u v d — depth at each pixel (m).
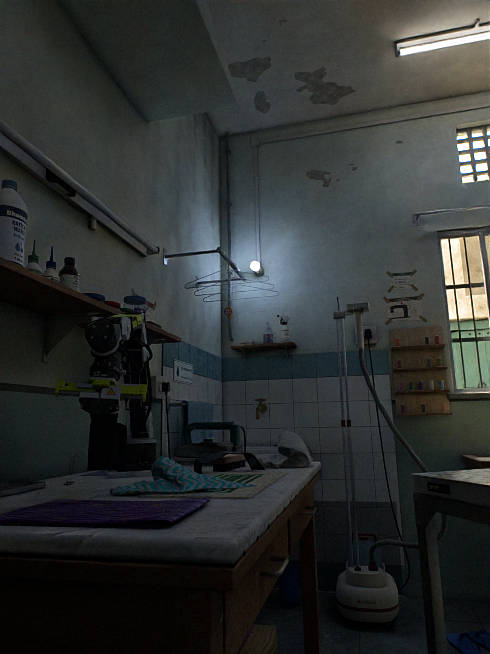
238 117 3.200
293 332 3.011
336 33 2.524
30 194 1.350
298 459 1.540
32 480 1.278
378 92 2.986
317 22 2.452
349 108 3.133
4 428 1.192
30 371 1.300
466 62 2.751
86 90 1.685
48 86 1.468
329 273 3.026
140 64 1.826
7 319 1.228
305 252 3.091
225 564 0.574
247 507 0.800
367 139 3.133
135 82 1.922
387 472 2.718
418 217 2.912
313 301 3.017
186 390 2.420
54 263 1.256
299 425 2.887
